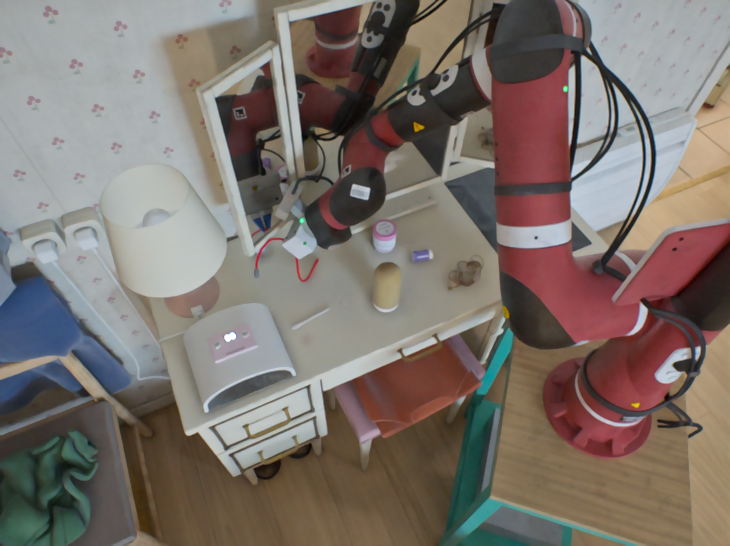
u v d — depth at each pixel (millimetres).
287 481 1710
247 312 1117
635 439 1005
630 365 847
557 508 944
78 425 1357
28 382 1380
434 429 1810
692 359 751
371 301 1227
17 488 1199
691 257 637
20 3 764
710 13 1487
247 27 938
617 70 1504
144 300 1385
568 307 753
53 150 958
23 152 937
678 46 1542
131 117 974
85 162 1004
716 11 1492
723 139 2669
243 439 1246
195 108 1017
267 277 1265
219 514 1653
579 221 1370
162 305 1219
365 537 1617
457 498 1544
